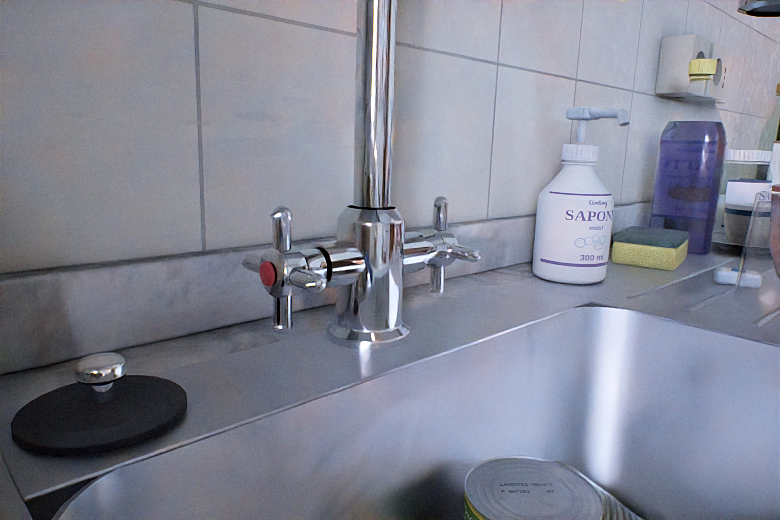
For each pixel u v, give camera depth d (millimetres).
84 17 293
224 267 361
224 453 241
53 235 300
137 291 325
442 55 482
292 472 267
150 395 249
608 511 360
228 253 363
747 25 1009
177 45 328
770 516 378
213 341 345
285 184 395
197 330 356
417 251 360
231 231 373
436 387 335
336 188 427
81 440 215
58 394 248
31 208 291
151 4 315
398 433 316
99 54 301
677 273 575
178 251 350
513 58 552
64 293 299
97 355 242
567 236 502
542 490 321
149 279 329
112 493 207
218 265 358
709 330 399
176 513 228
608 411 451
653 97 788
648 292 491
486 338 364
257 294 382
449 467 352
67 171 300
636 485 443
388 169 333
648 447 434
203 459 234
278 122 383
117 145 315
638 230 644
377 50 315
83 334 309
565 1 597
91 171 308
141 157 325
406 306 433
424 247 365
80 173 304
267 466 257
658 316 423
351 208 334
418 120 476
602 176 723
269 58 370
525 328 397
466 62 505
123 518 212
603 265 514
